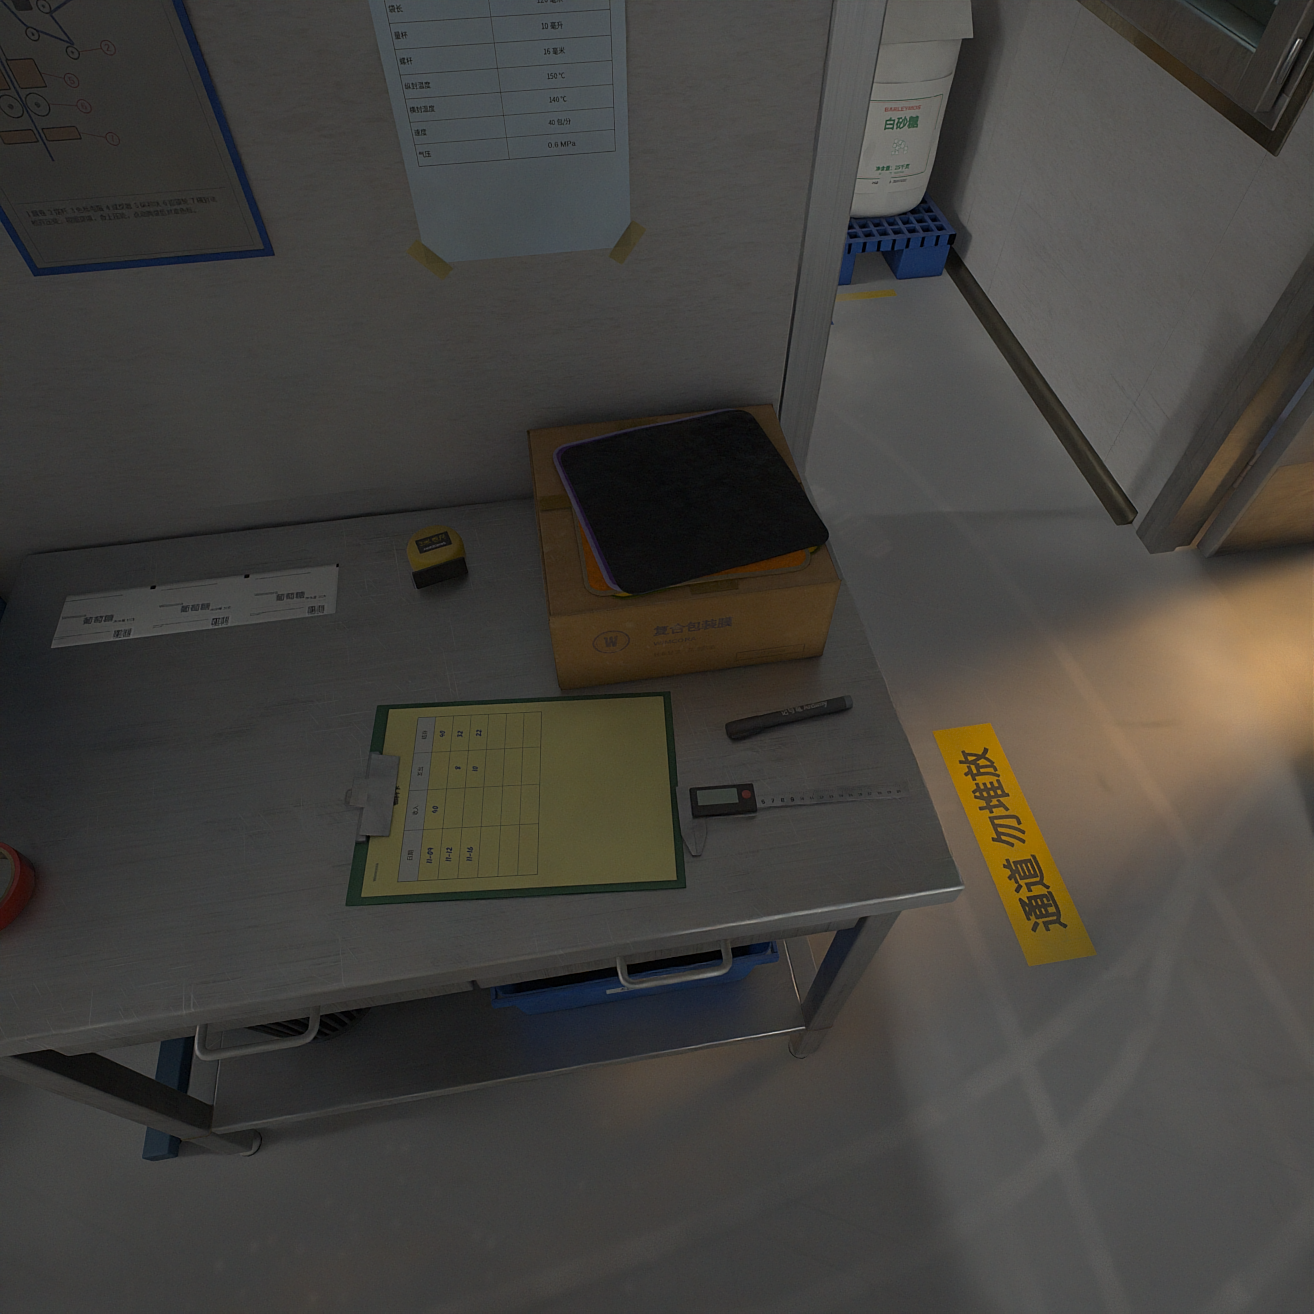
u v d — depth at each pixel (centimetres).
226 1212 135.4
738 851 85.2
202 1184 137.6
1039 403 252.1
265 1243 133.0
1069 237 233.1
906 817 87.2
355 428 103.6
